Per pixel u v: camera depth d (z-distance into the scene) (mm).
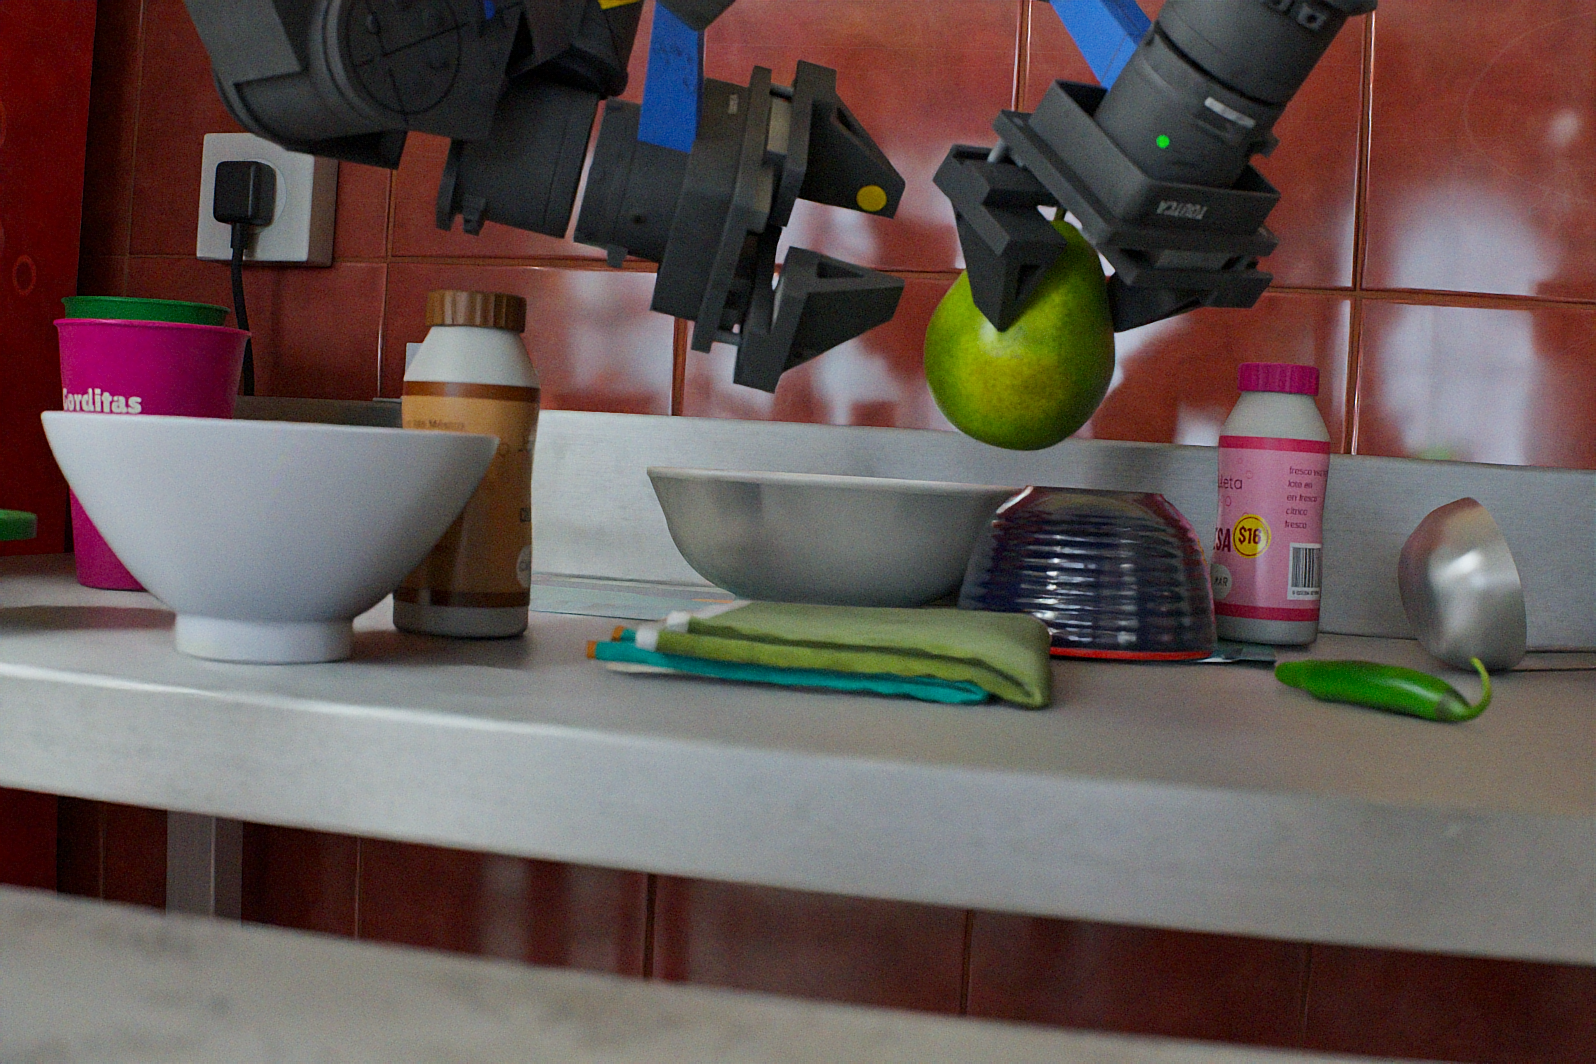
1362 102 1026
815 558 851
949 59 1081
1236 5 601
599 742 508
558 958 1157
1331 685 660
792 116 686
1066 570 767
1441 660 867
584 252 1138
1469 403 1017
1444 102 1015
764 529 851
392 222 1171
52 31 1114
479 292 712
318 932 1197
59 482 1163
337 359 1181
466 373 707
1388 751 546
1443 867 456
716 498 857
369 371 1176
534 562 1101
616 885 1146
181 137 1205
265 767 533
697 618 610
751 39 1109
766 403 1114
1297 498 869
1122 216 628
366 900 1188
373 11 582
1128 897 475
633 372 1133
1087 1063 241
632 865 508
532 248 1147
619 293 1134
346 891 1192
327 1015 242
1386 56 1022
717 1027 249
